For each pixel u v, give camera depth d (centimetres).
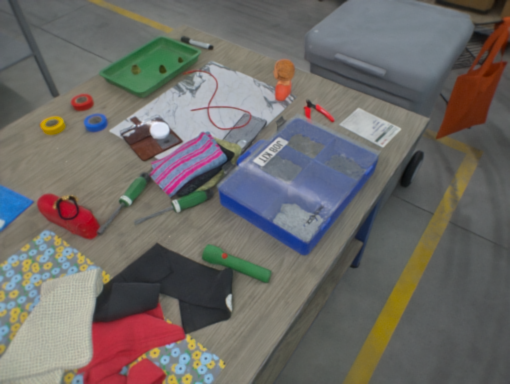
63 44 303.0
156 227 96.6
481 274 179.5
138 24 323.9
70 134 117.9
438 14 150.2
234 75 137.7
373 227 195.7
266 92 131.6
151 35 312.8
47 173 107.7
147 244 93.4
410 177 200.7
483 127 245.0
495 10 306.5
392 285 175.6
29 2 347.3
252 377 74.8
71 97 129.4
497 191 211.6
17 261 89.9
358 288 174.6
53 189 104.1
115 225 96.8
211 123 121.2
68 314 79.9
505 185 214.4
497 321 165.5
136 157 111.9
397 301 170.8
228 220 98.1
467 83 207.5
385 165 110.8
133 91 126.5
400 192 210.5
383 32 140.9
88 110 125.2
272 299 84.8
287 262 90.6
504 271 180.6
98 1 349.6
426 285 175.8
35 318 78.3
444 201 206.8
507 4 291.4
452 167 222.7
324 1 353.6
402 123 122.5
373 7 153.2
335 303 170.0
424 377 151.1
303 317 144.1
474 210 203.1
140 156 111.4
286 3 350.5
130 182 105.9
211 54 146.8
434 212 202.1
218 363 76.1
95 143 115.5
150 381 72.0
